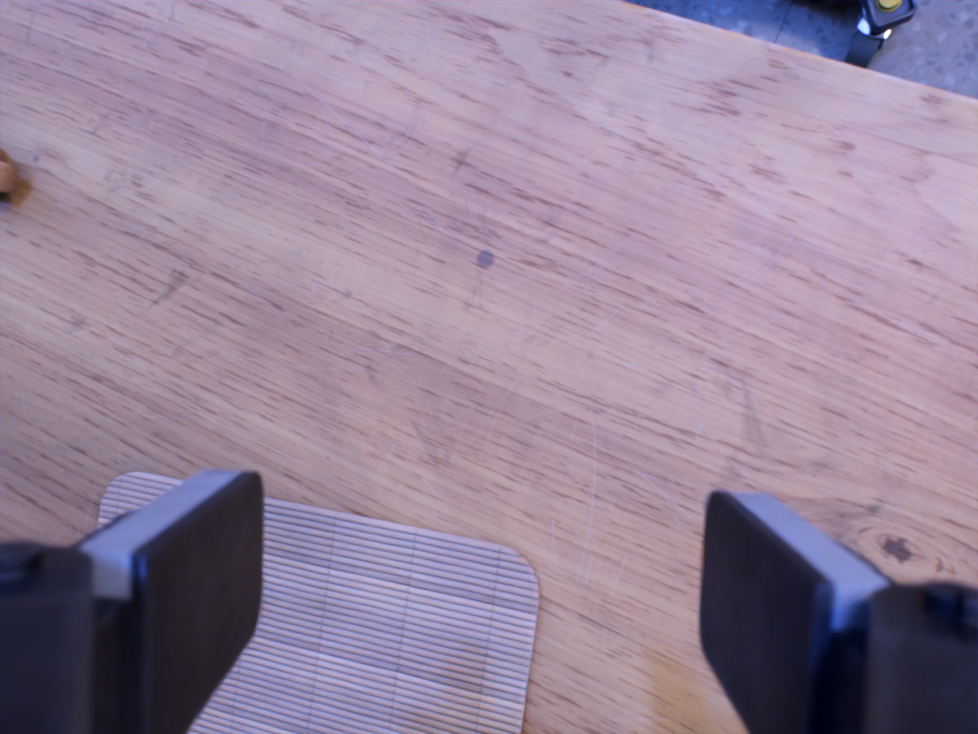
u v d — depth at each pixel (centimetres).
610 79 32.2
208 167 37.2
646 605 31.7
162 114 37.9
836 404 29.9
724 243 31.0
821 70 30.1
